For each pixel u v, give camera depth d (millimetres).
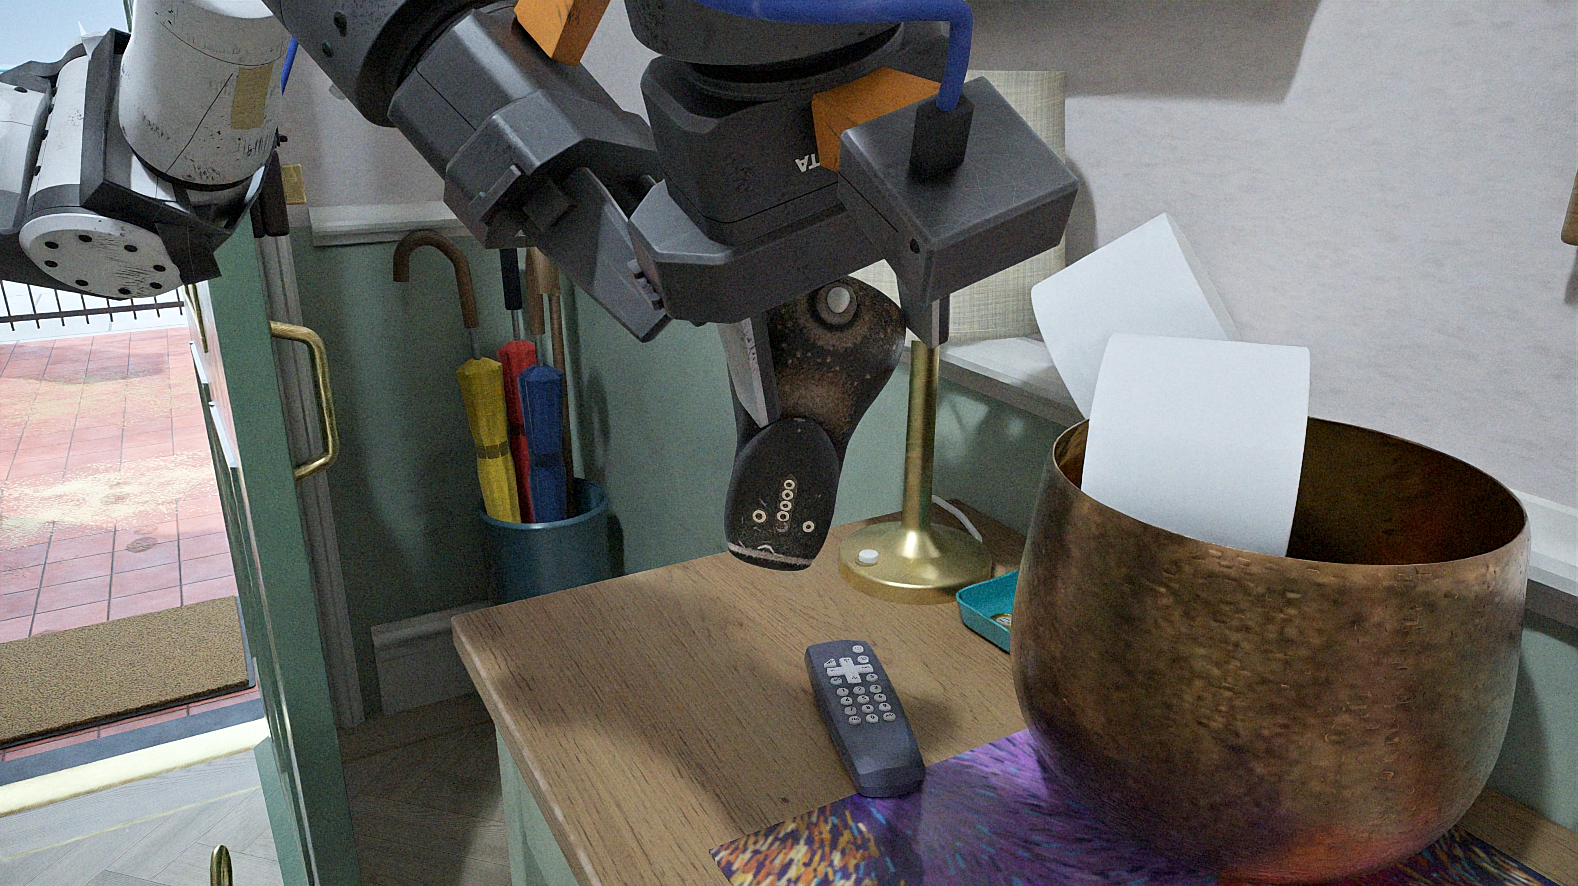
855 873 552
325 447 1088
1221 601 459
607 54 1660
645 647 771
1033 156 245
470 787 1855
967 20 207
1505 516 530
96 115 537
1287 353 520
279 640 1069
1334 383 676
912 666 749
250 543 1132
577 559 1802
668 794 615
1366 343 653
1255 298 717
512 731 676
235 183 570
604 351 1907
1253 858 492
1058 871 554
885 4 199
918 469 852
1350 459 625
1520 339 577
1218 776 476
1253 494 488
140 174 548
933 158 236
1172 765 486
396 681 2049
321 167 1730
